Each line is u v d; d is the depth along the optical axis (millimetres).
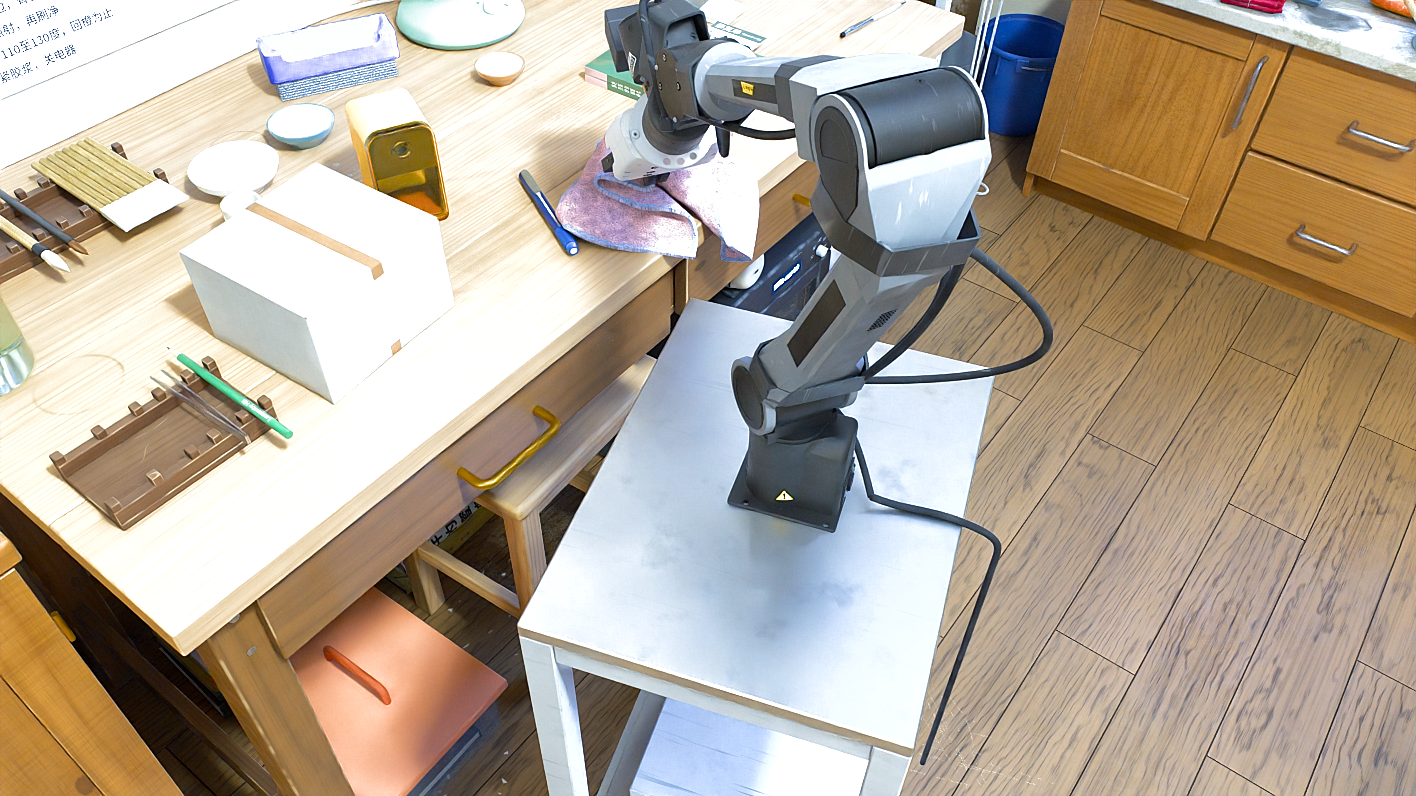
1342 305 2185
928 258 630
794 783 1159
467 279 1056
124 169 1117
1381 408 2019
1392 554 1787
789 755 1181
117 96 1243
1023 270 2274
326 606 929
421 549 1542
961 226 636
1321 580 1748
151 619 789
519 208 1138
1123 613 1695
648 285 1097
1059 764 1521
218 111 1251
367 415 930
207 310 962
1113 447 1936
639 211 1120
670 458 967
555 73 1328
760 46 1386
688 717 1209
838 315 697
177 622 785
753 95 727
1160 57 2080
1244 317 2188
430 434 918
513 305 1032
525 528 1307
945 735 1547
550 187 1165
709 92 796
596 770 1498
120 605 1575
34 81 1158
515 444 1055
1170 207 2235
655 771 1165
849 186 600
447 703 1431
